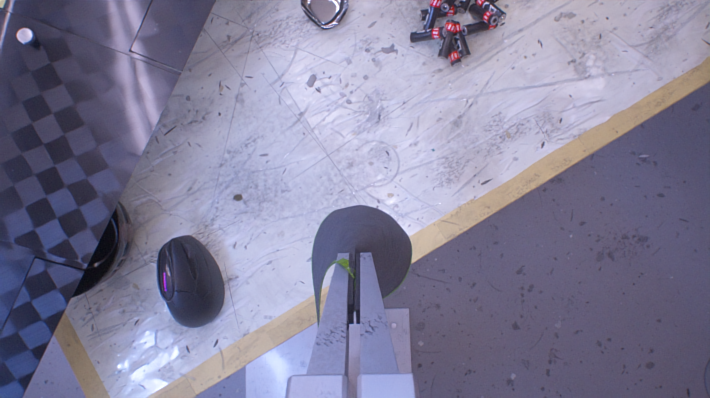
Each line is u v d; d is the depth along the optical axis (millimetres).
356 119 608
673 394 1357
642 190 1413
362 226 248
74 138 481
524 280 1403
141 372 590
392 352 147
